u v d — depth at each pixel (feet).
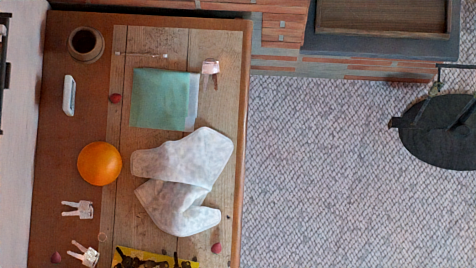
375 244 12.827
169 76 10.457
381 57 11.860
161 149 10.298
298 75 12.997
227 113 10.466
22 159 9.887
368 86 13.055
